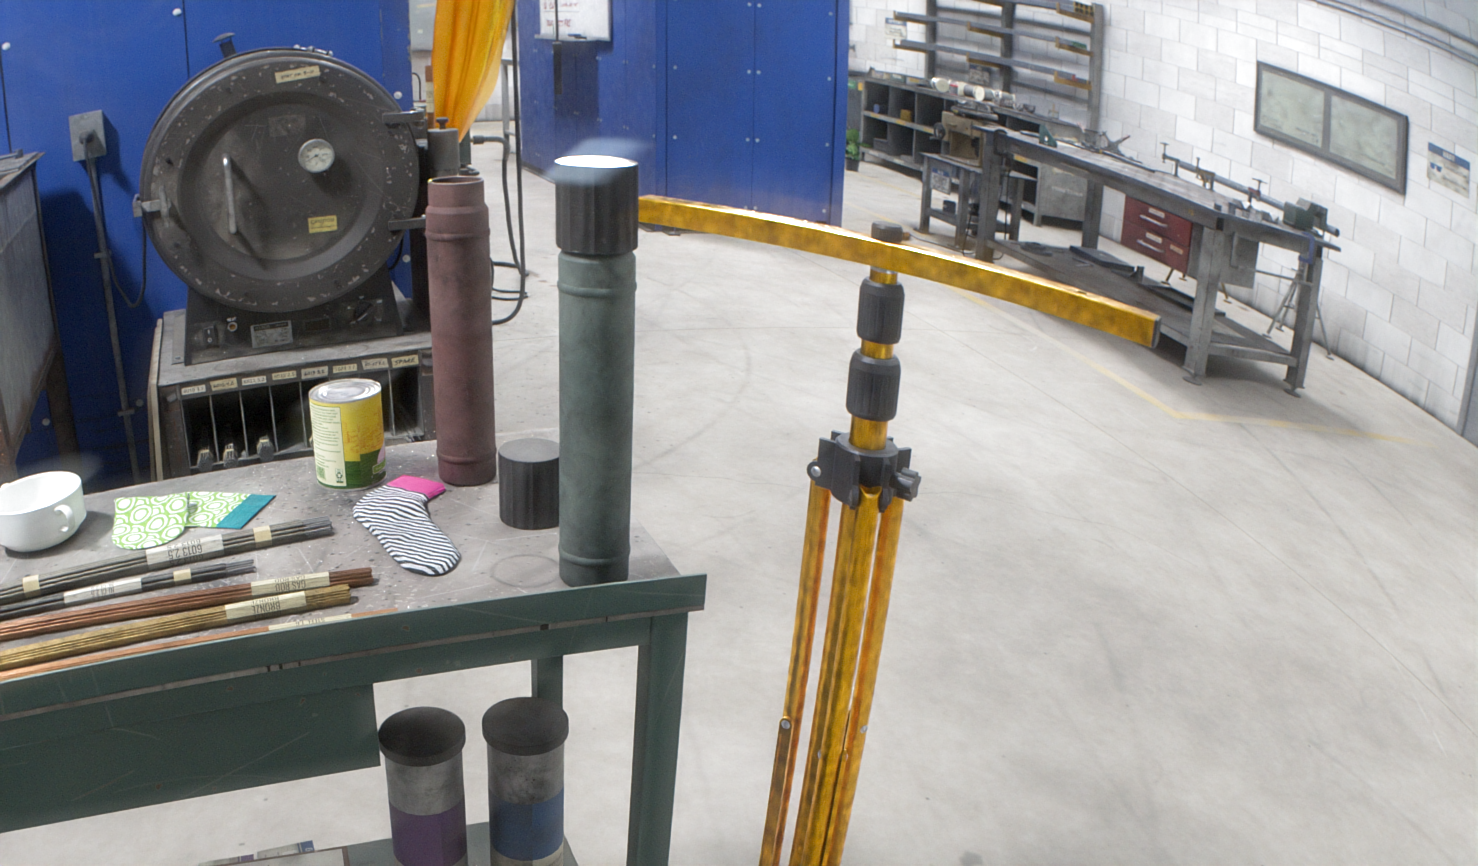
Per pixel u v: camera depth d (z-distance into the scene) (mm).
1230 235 3940
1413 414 4610
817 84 5412
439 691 2373
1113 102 6467
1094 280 4896
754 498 3060
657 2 4984
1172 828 1999
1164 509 3136
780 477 3174
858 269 5343
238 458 2360
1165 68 5760
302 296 2180
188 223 2025
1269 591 2759
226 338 2267
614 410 914
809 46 5248
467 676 2411
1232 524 3094
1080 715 2279
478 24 10105
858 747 1564
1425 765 2149
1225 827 1997
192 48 2334
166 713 970
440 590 1037
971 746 2198
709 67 5278
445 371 1127
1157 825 2006
